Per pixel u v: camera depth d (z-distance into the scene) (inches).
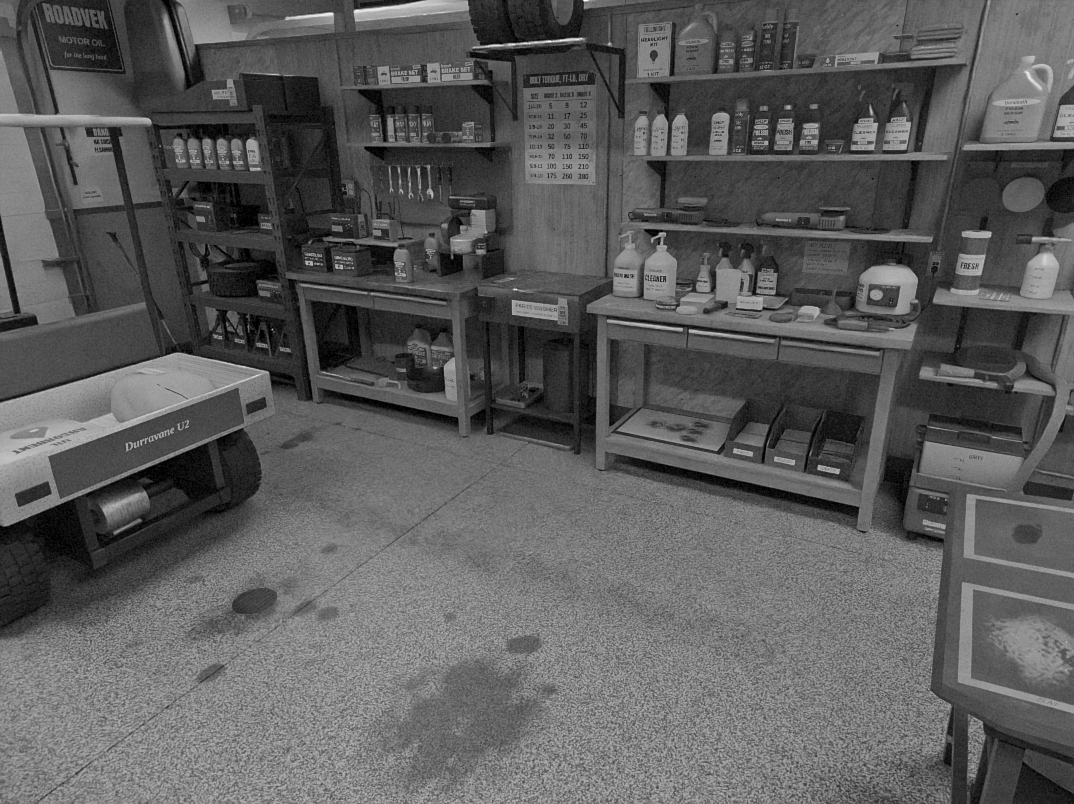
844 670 95.38
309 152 191.81
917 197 126.00
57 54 188.39
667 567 117.34
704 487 142.46
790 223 130.89
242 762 83.62
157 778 82.07
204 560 122.06
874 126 120.31
